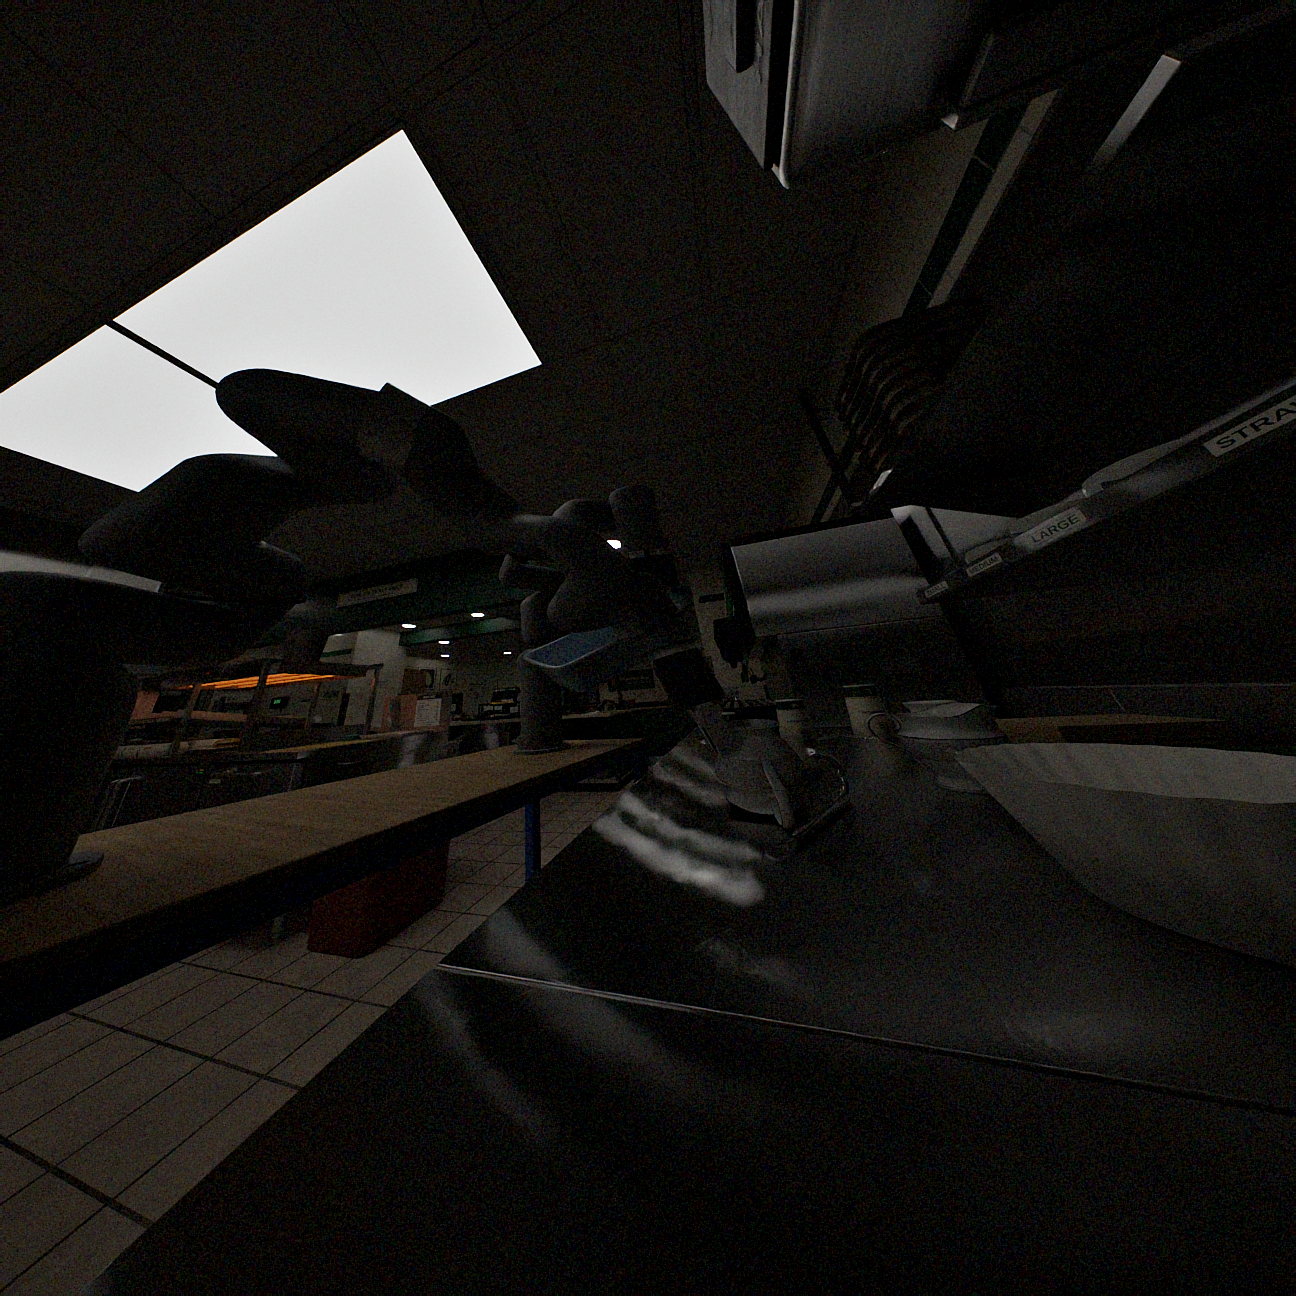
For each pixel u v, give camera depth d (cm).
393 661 489.7
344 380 126.1
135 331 106.0
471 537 36.4
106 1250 53.2
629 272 101.0
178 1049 86.0
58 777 24.3
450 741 358.7
